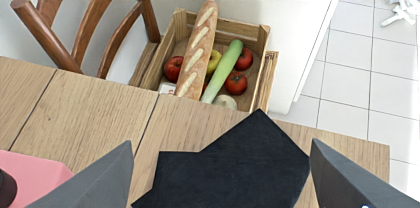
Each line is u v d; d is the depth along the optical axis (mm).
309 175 432
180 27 1046
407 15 1752
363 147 451
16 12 574
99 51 968
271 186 410
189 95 817
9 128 461
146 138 455
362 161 441
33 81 497
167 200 407
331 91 1556
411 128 1469
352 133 1456
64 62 682
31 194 289
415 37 1712
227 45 1084
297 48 1136
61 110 475
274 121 468
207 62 893
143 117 470
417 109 1514
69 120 467
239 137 452
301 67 1210
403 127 1471
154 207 402
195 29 920
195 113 473
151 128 462
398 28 1740
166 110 475
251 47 1063
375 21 1762
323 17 1003
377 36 1714
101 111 474
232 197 407
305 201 416
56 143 451
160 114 472
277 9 1021
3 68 508
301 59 1176
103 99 484
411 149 1422
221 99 919
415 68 1621
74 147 448
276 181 412
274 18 1053
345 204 97
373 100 1535
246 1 1026
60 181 303
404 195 87
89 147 448
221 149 443
